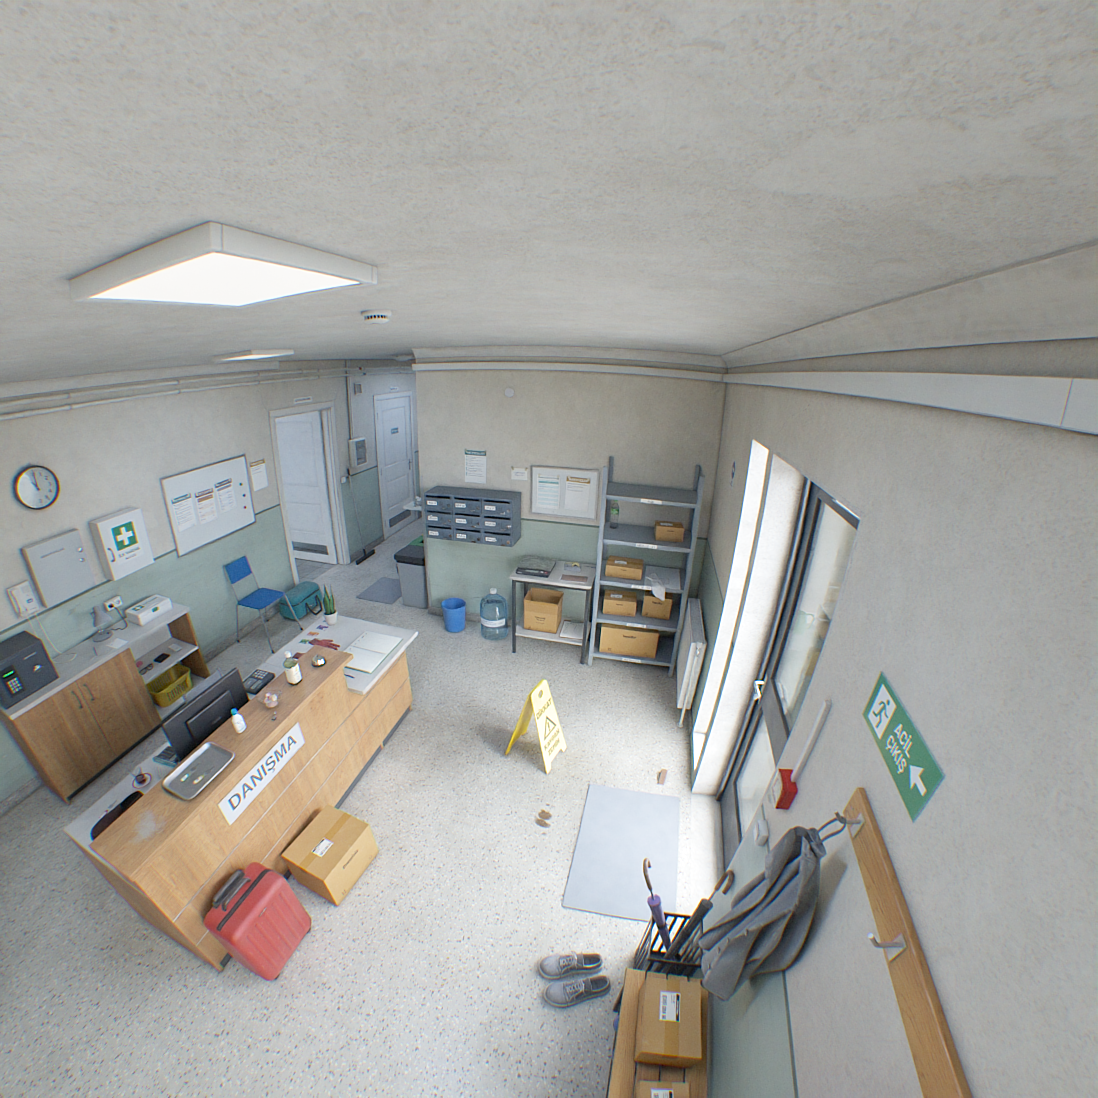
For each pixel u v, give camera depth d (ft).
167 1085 3.408
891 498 2.824
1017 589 1.538
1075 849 0.989
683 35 0.590
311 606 15.612
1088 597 1.152
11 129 0.573
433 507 13.493
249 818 5.763
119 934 4.984
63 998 3.897
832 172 1.014
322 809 7.621
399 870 7.185
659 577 12.667
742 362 8.683
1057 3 0.318
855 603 3.269
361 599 16.797
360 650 9.509
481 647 14.247
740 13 0.512
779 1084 2.234
